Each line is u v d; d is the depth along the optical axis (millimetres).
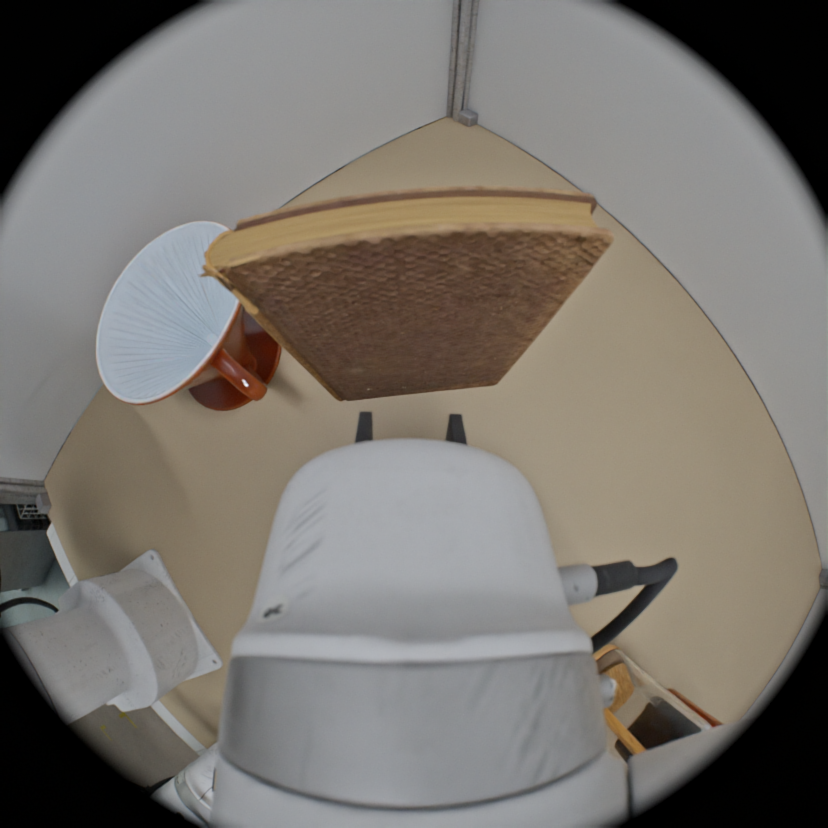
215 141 190
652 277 287
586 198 88
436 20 181
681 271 274
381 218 89
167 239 191
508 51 204
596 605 234
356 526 64
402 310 130
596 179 280
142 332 208
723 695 192
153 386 185
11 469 200
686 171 184
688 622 222
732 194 158
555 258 99
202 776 124
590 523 247
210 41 103
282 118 215
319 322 131
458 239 89
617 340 275
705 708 192
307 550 63
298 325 131
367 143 309
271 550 70
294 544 66
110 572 243
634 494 250
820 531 208
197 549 249
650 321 278
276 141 234
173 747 885
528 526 71
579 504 251
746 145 109
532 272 108
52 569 1066
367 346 162
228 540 251
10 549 707
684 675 209
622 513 248
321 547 62
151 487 259
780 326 190
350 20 148
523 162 317
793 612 201
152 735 891
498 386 269
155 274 205
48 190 102
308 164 285
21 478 221
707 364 269
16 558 762
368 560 58
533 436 261
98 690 109
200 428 268
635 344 274
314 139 260
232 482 260
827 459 179
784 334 190
